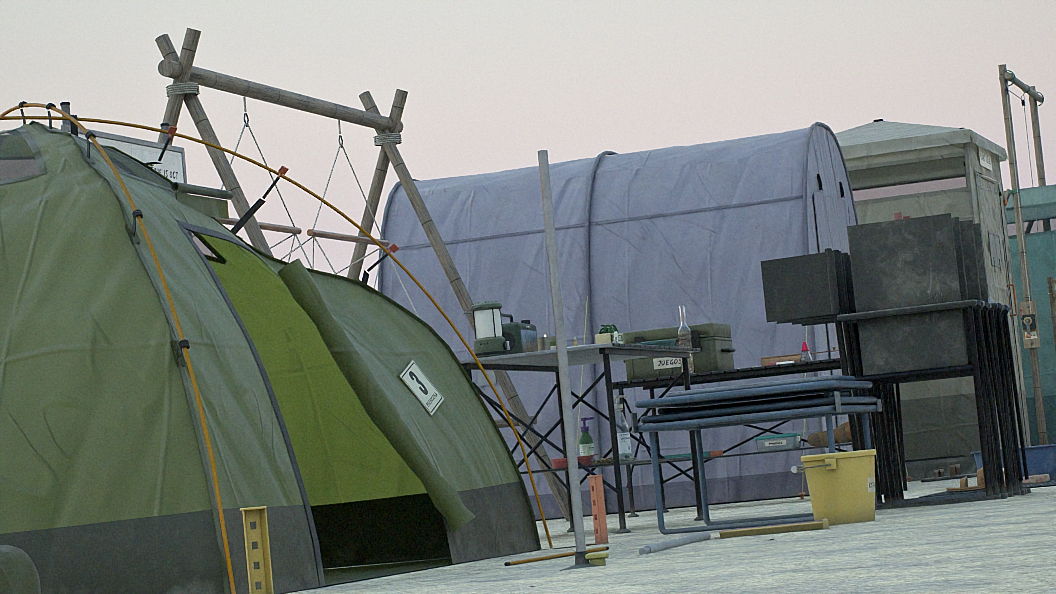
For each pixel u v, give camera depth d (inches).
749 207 527.02
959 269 343.40
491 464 295.82
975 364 334.37
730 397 312.10
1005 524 239.44
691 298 525.72
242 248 284.24
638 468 525.38
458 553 279.23
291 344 301.58
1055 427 741.86
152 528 229.20
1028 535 207.71
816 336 518.47
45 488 233.97
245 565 230.31
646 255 531.25
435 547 306.46
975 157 603.30
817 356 517.47
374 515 308.41
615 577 202.94
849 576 167.66
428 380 291.72
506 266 541.16
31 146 261.59
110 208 246.63
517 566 253.70
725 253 525.45
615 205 538.12
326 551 310.79
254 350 251.20
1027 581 142.21
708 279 525.31
